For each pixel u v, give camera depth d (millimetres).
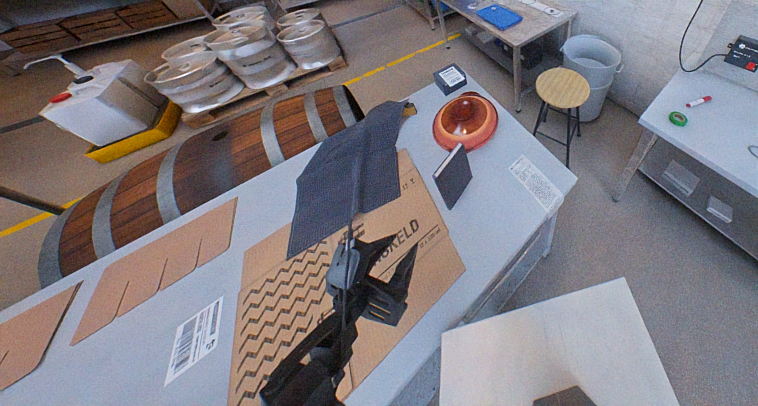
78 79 1783
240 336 504
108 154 1766
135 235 828
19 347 505
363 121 910
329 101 1250
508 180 752
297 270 589
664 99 1061
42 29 2810
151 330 521
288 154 1053
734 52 1012
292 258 609
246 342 497
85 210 849
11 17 2909
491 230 646
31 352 498
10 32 2772
